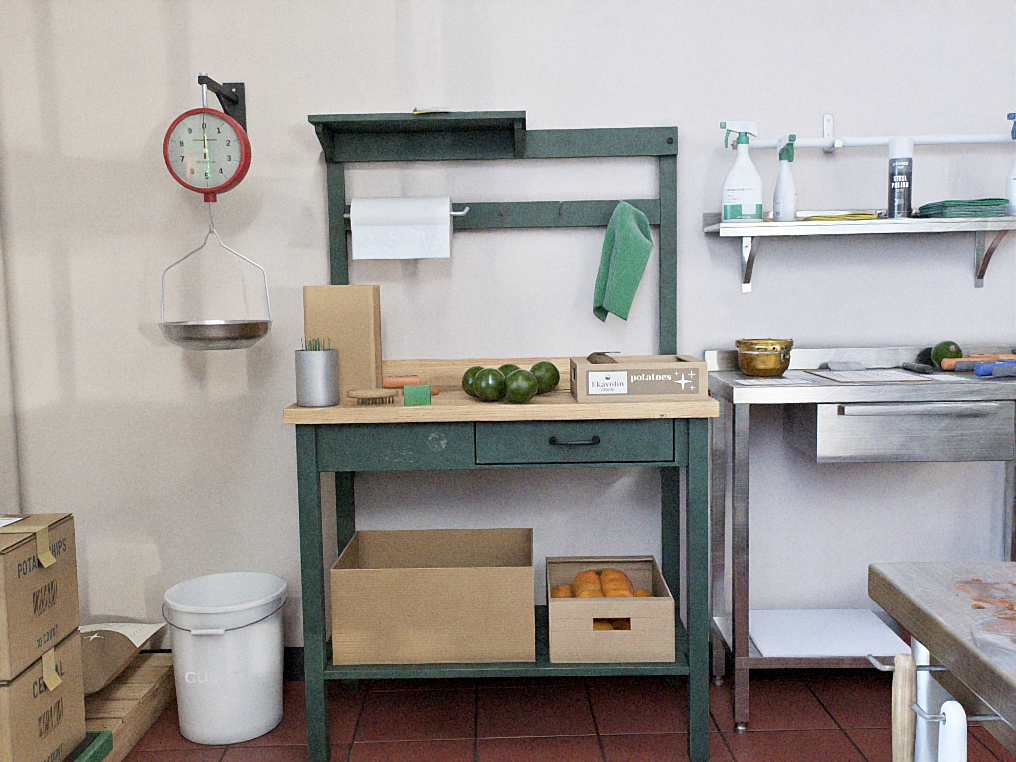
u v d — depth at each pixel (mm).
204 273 2815
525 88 2752
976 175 2758
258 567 2897
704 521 2329
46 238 2812
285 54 2752
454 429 2328
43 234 2811
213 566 2899
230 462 2868
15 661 1907
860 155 2757
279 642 2605
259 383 2844
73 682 2151
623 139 2700
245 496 2877
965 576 1001
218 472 2871
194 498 2880
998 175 2757
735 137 2757
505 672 2373
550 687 2839
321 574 2372
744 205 2608
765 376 2627
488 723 2617
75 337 2838
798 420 2605
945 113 2743
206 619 2474
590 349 2821
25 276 2823
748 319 2806
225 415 2854
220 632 2458
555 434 2324
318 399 2303
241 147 2493
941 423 2422
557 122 2759
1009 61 2727
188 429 2860
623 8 2727
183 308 2826
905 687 930
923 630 909
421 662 2414
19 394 2857
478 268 2802
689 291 2800
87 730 2399
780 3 2720
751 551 2872
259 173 2785
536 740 2516
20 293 2828
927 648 902
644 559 2744
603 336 2816
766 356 2596
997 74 2731
